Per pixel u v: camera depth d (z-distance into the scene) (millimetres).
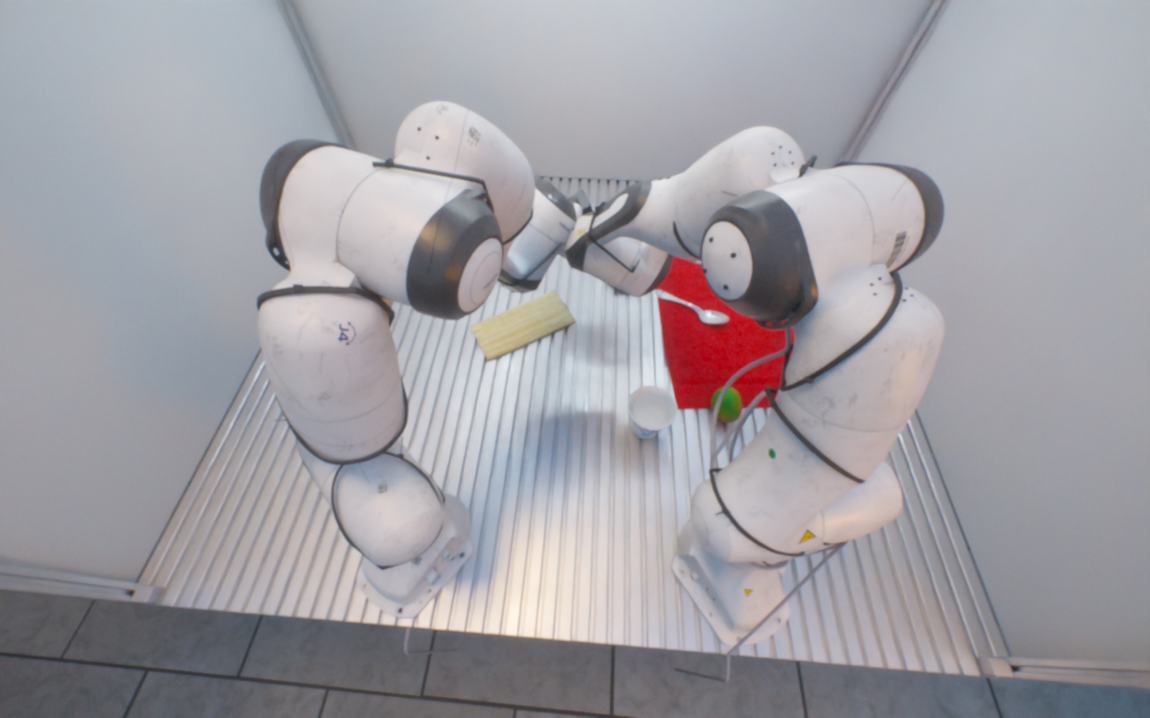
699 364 1052
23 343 624
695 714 1388
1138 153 616
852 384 367
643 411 941
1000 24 843
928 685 1427
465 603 789
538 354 1086
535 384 1041
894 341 340
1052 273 720
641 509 888
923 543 843
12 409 617
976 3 901
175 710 1392
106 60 706
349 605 796
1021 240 776
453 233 338
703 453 938
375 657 1466
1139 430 596
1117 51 649
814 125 1241
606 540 845
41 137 630
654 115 1250
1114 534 616
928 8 997
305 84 1185
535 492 906
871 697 1411
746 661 1461
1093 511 643
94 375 717
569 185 1435
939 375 935
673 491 907
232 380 1001
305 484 902
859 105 1189
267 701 1404
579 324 1135
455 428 969
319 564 823
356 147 1402
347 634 1501
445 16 1087
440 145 389
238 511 886
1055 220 721
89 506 722
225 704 1400
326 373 358
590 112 1256
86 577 697
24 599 1555
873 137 1210
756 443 500
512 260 673
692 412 989
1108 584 619
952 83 950
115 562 769
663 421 919
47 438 659
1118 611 606
